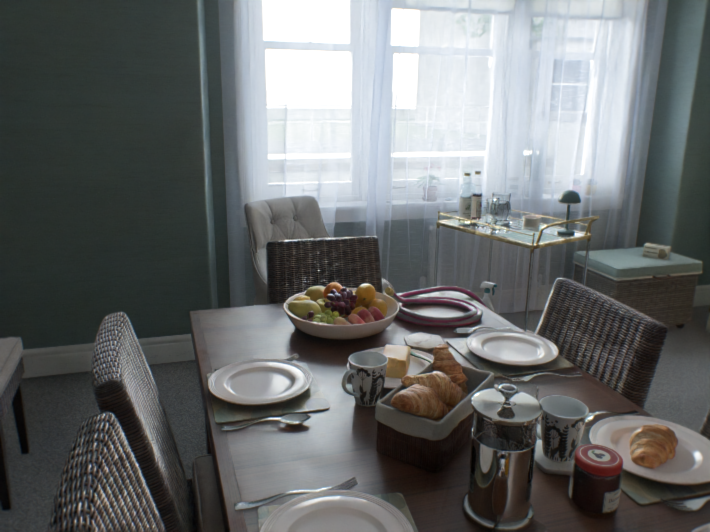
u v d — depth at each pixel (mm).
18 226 3011
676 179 4144
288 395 1362
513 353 1626
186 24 3004
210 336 1737
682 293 3891
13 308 3099
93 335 3247
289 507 996
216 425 1280
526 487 971
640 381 1469
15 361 2305
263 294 2879
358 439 1236
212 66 3359
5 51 2813
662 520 1014
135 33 2949
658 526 1000
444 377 1237
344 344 1697
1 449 2125
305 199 3249
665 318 3897
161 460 1301
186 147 3147
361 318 1733
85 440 943
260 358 1600
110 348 1283
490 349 1649
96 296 3202
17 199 2980
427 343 1684
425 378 1226
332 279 2234
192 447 2589
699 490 1084
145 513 1028
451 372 1297
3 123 2882
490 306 3621
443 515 1018
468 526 993
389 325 1755
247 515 1011
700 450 1178
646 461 1119
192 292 3344
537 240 2913
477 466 979
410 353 1595
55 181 3009
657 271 3765
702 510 1040
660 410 2951
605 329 1591
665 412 2933
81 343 3240
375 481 1104
